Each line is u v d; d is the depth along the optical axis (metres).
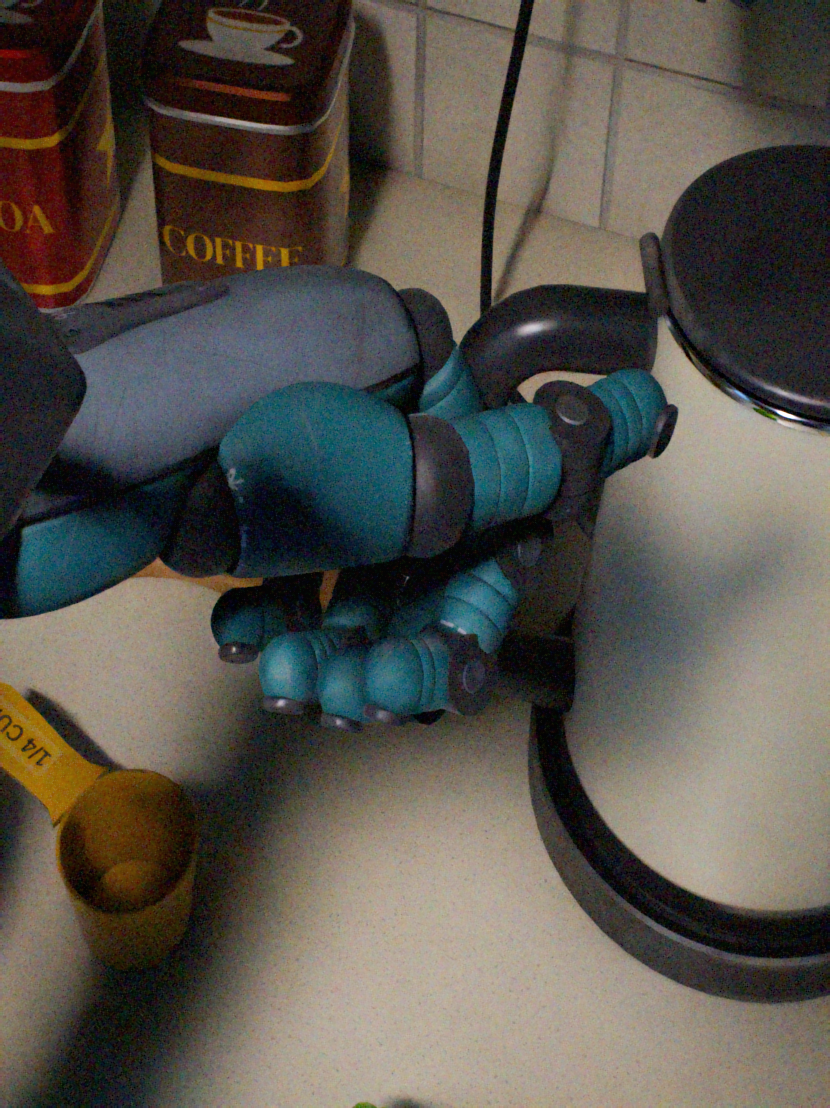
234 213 0.857
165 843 0.707
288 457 0.322
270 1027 0.674
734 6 0.871
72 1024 0.674
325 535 0.328
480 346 0.606
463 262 0.950
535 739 0.729
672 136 0.922
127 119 1.021
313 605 0.403
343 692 0.373
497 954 0.695
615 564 0.648
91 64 0.886
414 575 0.394
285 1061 0.666
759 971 0.671
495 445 0.347
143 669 0.778
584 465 0.355
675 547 0.611
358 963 0.692
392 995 0.684
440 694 0.368
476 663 0.372
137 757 0.749
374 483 0.330
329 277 0.349
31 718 0.708
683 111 0.912
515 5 0.913
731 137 0.911
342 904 0.708
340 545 0.331
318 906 0.707
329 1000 0.682
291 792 0.740
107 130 0.923
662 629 0.629
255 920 0.702
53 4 0.854
